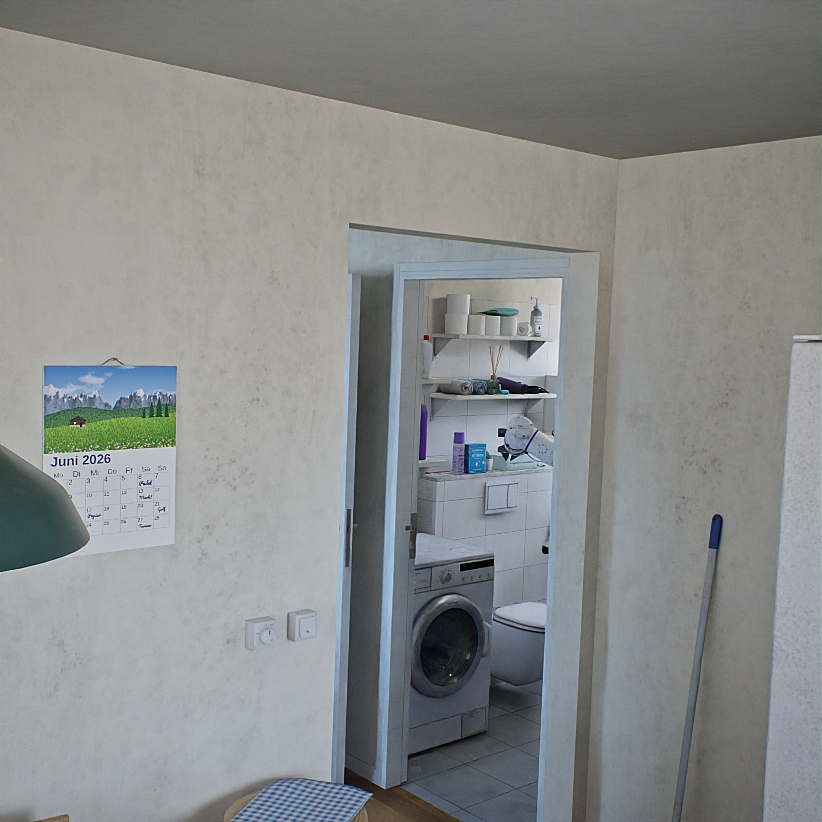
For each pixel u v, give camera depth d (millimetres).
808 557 2128
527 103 2533
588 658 3408
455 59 2145
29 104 2095
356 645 4370
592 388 3310
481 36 1971
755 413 2964
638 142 2992
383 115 2675
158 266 2304
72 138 2157
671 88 2330
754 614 2982
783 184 2886
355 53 2128
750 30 1877
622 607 3330
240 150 2413
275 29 1978
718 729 3080
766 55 2037
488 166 2932
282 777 2642
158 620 2377
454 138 2840
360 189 2647
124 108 2224
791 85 2269
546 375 5825
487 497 5355
